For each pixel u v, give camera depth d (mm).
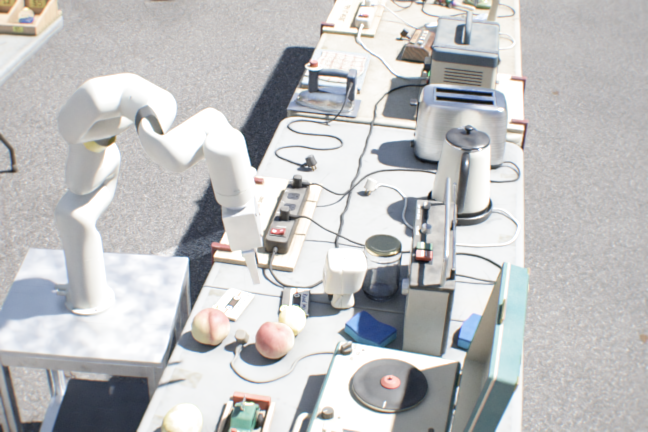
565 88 5037
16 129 4438
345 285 2129
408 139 2898
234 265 2320
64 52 5229
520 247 2425
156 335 2219
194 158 1690
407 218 2524
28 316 2254
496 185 2685
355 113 3018
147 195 3971
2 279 3436
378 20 3697
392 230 2473
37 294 2329
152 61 5139
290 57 5230
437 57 2933
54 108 4633
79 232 2147
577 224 3891
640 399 2995
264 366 2014
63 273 2408
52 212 3835
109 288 2348
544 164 4313
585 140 4533
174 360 2018
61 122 1914
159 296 2346
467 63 2925
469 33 2945
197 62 5139
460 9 3890
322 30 3628
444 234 1989
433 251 2065
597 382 3068
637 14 6138
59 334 2203
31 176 4072
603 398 3001
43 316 2257
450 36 3017
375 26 3641
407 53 3392
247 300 2188
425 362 1902
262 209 2510
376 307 2199
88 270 2215
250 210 1731
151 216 3837
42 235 3692
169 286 2382
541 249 3728
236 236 1761
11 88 4822
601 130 4633
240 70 5064
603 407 2965
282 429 1857
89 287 2241
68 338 2193
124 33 5477
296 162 2742
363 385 1822
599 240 3794
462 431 1732
